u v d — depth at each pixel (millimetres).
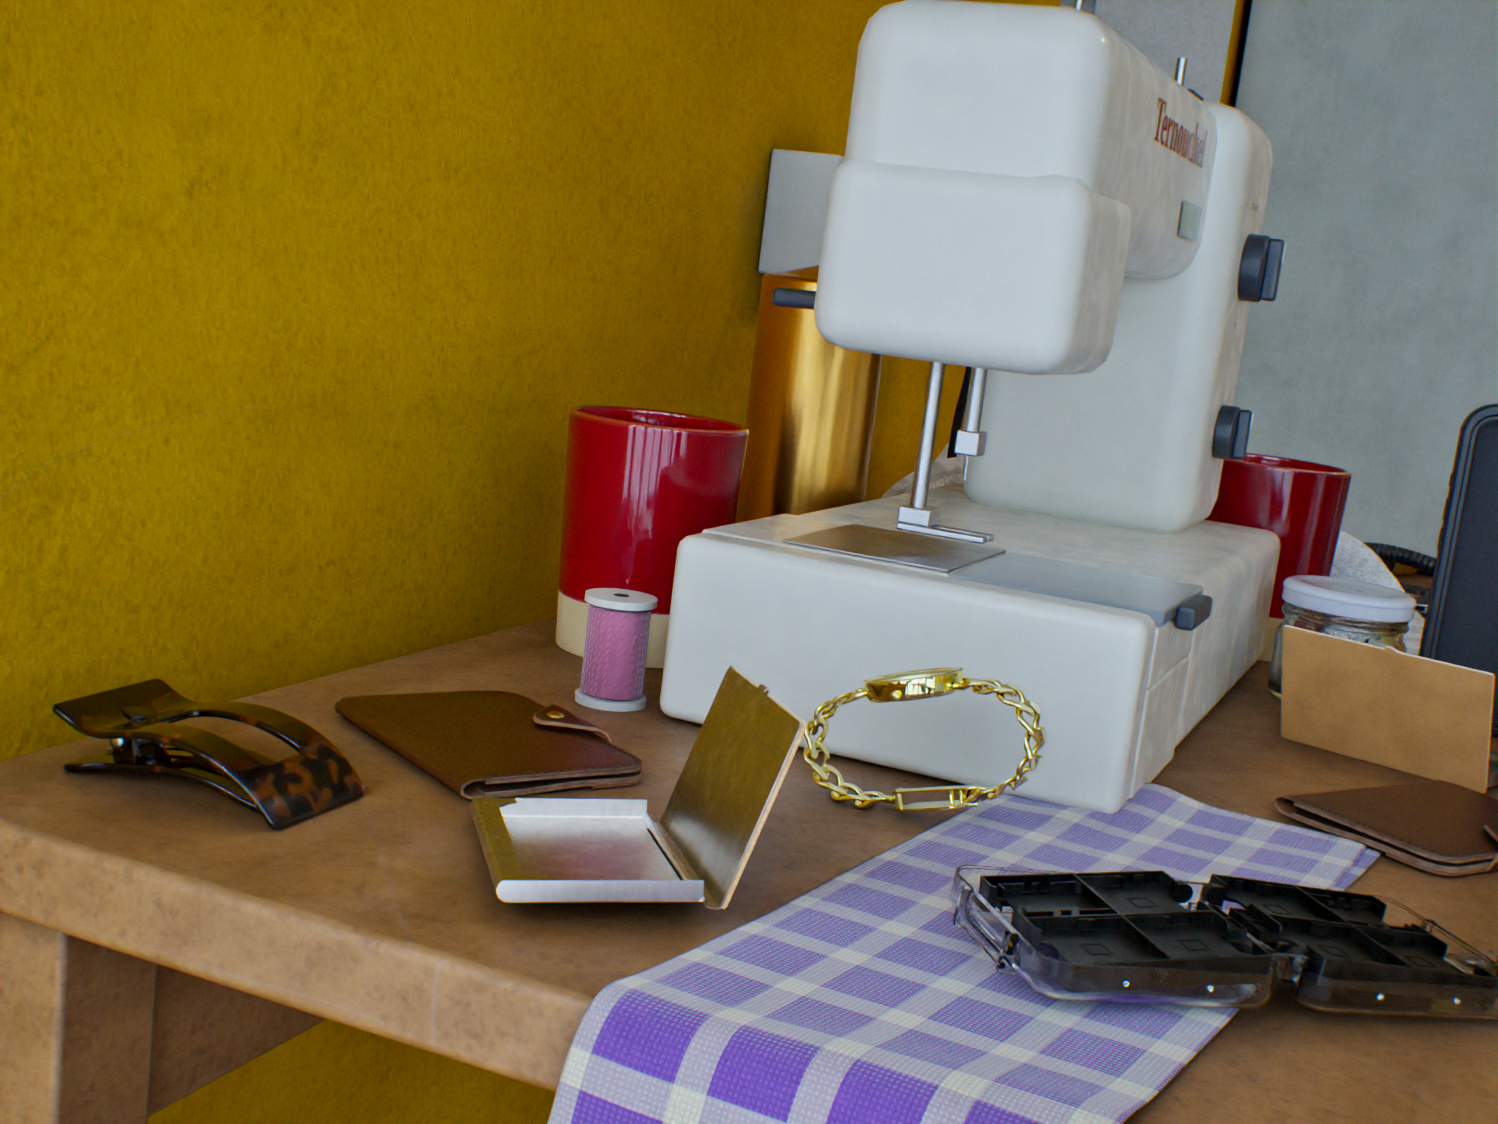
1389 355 2591
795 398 918
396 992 470
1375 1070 463
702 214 1092
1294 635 804
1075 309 661
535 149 903
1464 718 762
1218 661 837
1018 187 655
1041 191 652
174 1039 608
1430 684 767
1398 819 677
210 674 743
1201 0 2582
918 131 671
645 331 1050
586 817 585
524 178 898
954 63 663
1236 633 880
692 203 1077
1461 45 2509
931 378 733
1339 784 756
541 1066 454
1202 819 669
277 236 733
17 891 519
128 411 672
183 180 677
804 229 1164
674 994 450
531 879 490
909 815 637
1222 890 530
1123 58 677
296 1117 859
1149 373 899
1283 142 2616
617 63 964
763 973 473
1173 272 875
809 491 925
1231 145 876
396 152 797
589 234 969
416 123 807
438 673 758
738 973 471
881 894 545
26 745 654
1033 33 652
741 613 705
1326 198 2601
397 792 593
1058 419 920
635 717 725
